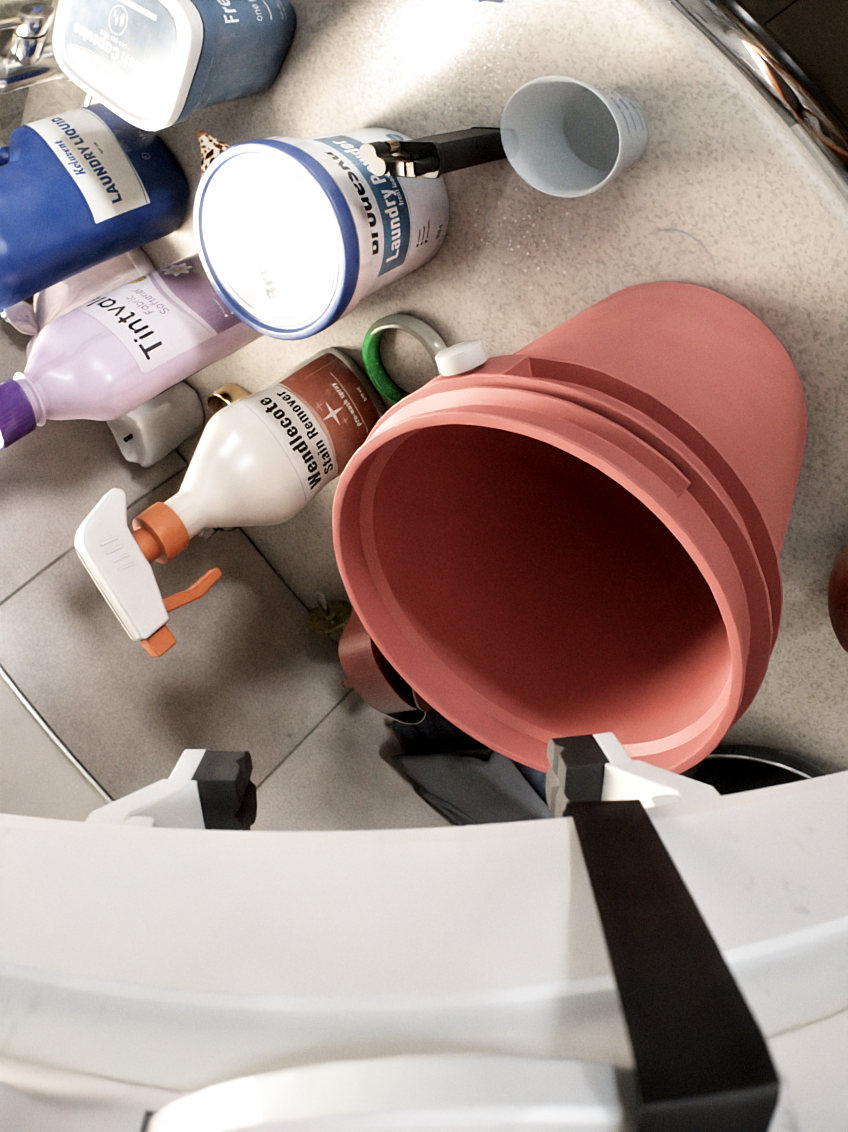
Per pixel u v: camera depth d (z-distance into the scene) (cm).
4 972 6.6
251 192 32.4
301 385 47.2
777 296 29.6
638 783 12.8
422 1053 6.1
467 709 32.0
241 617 72.2
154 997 6.7
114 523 38.4
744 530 21.0
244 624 72.1
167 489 72.0
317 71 36.2
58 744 58.1
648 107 27.4
